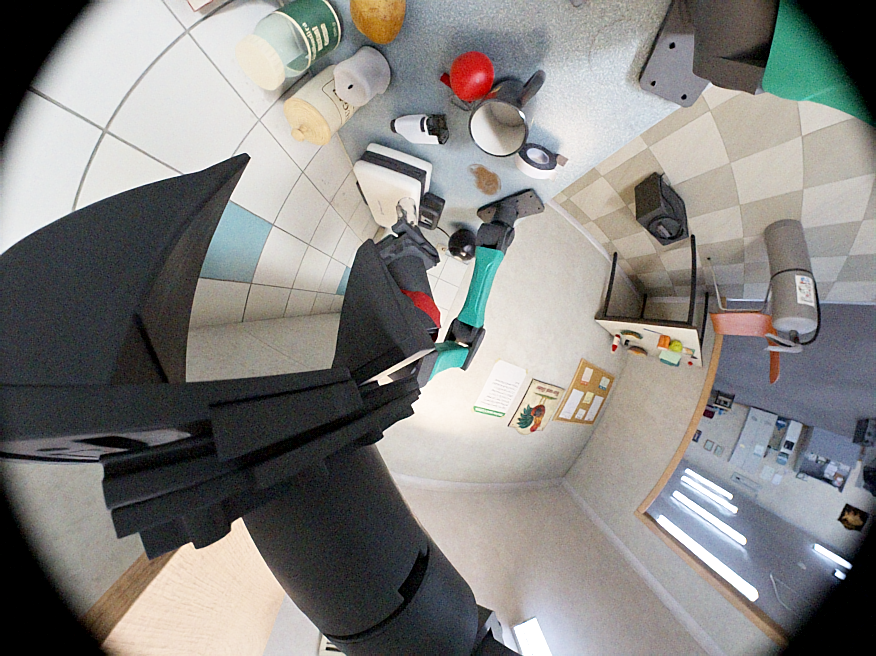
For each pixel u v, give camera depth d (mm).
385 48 83
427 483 1026
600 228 982
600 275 1160
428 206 399
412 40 73
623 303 1258
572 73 67
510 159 239
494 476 1154
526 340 1063
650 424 846
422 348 77
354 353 87
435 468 1046
